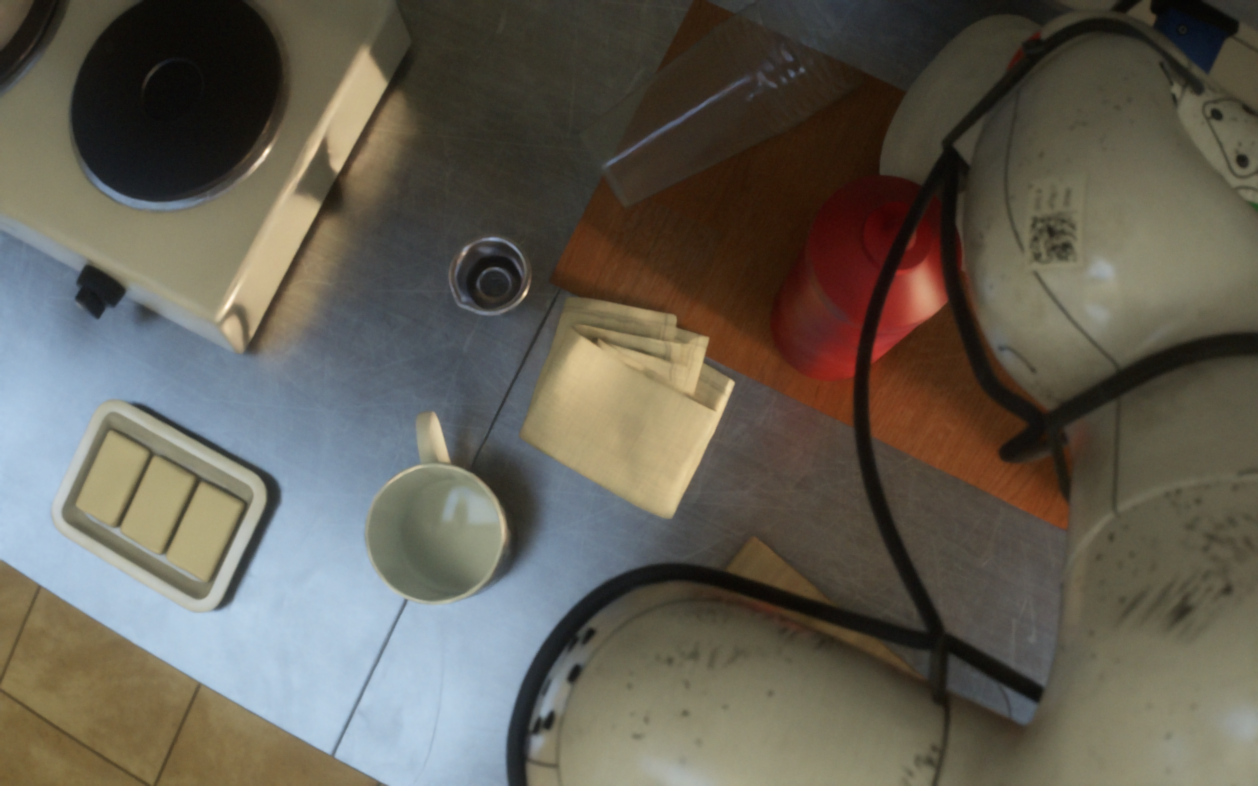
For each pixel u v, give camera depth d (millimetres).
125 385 759
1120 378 262
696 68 784
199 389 758
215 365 761
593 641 279
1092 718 210
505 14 794
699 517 744
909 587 296
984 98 353
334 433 753
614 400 738
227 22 706
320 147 715
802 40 789
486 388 757
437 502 742
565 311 756
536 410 735
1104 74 305
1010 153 311
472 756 724
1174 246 266
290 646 734
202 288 691
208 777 1591
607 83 786
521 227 772
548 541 743
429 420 674
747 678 255
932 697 268
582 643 283
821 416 752
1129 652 206
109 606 738
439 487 743
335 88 708
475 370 759
